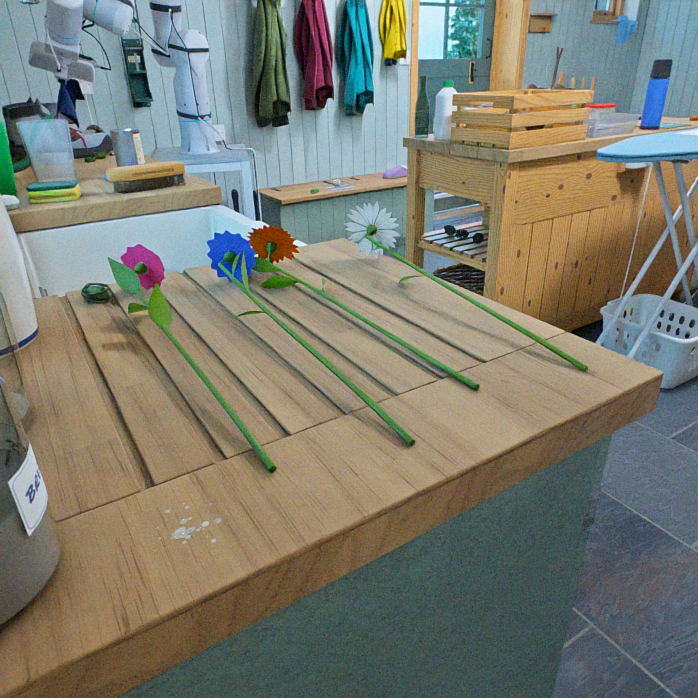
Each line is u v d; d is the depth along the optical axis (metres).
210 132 2.159
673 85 4.878
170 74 3.056
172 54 2.016
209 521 0.332
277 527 0.326
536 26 4.277
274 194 3.399
